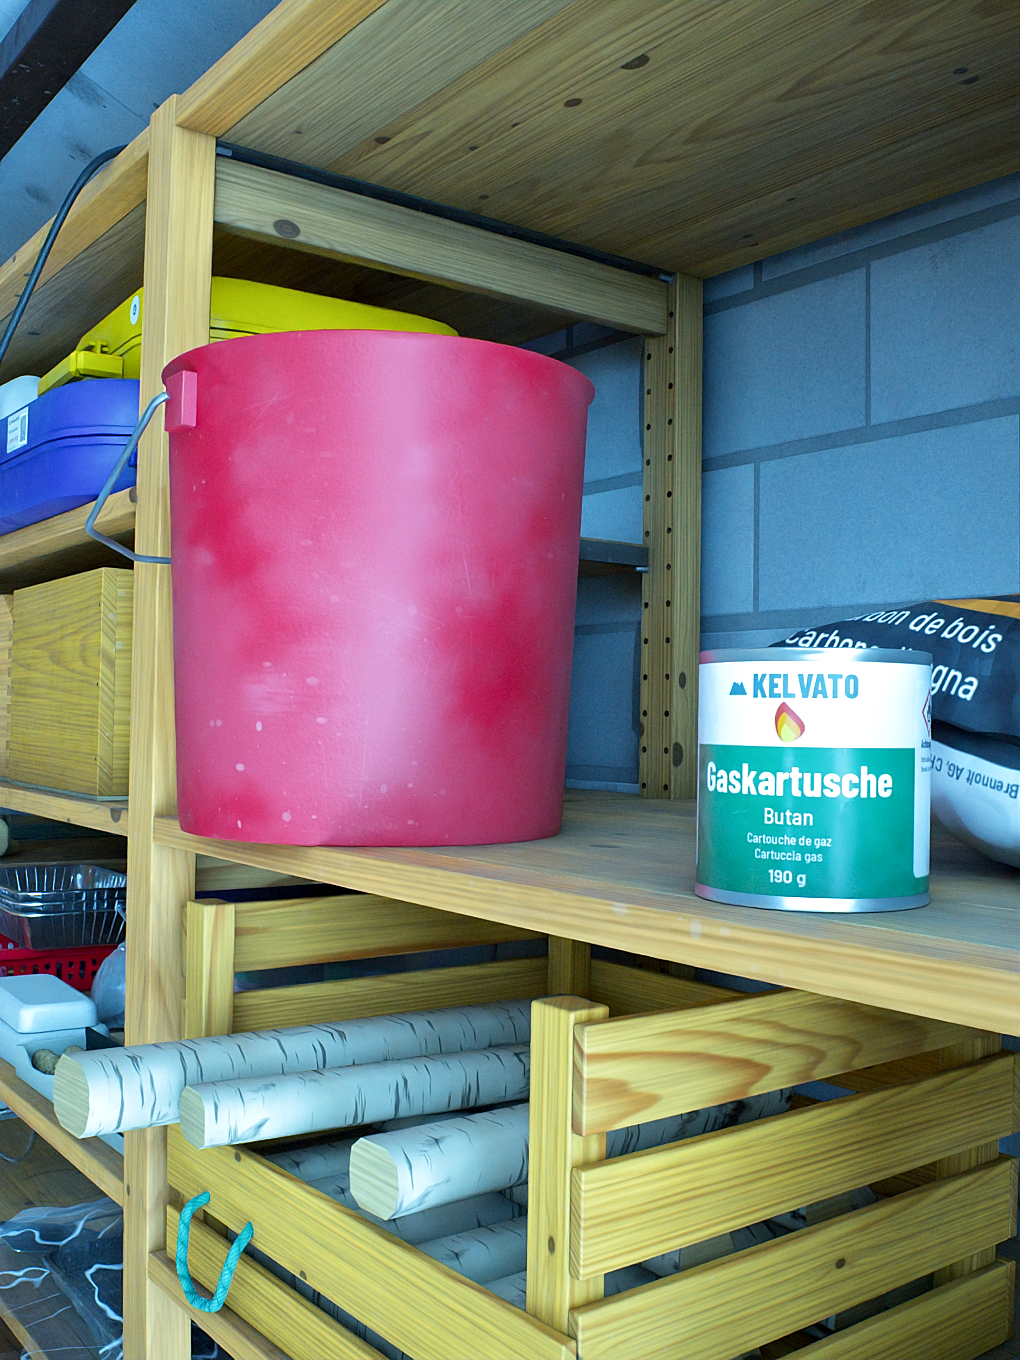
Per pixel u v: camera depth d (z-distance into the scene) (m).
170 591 0.867
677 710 1.142
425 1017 0.878
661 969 1.142
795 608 1.101
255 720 0.686
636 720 1.254
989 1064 0.716
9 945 2.424
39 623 1.115
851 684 0.468
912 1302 0.679
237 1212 0.760
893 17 0.716
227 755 0.696
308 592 0.675
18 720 1.160
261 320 1.001
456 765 0.688
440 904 0.584
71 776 1.031
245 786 0.689
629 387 1.277
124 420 0.962
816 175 0.934
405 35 0.749
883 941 0.406
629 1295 0.552
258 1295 0.737
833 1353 0.632
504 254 1.051
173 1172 0.832
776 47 0.754
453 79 0.802
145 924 0.861
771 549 1.124
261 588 0.683
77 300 1.248
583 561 1.153
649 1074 0.557
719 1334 0.583
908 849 0.476
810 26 0.729
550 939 1.025
